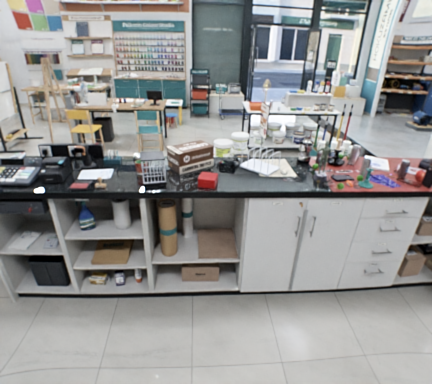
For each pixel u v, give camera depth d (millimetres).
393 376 1857
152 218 2216
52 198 1813
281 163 2299
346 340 2084
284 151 5499
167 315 2244
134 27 7422
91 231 2094
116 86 7781
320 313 2299
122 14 7315
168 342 2045
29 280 2344
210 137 6109
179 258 2223
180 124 6801
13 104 5279
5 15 7191
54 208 1895
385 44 7343
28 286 2287
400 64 8314
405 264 2445
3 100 4983
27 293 2302
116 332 2095
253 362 1933
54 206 1888
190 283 2392
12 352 1921
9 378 1794
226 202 2446
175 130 6451
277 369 1891
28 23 7247
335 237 2135
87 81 8037
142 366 1880
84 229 2088
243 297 2420
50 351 1929
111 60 7822
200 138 6029
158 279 2421
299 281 2332
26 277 2370
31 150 5156
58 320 2150
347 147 3962
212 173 1959
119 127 6494
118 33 7510
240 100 7836
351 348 2026
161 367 1881
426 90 8356
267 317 2256
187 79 8202
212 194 1870
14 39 7416
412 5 7626
